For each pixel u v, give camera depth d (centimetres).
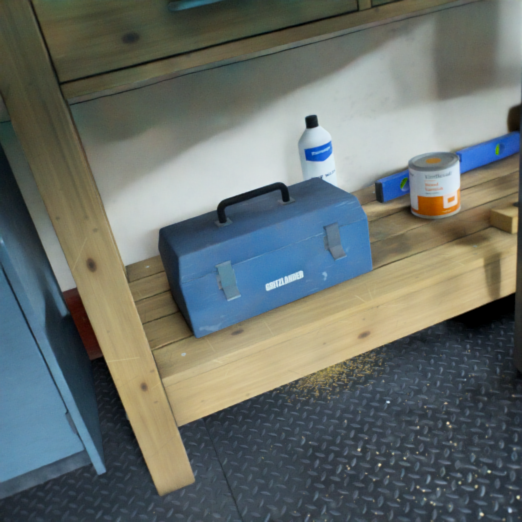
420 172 118.0
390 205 131.9
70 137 70.2
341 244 101.9
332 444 101.1
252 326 98.1
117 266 78.9
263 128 136.5
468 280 104.8
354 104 142.3
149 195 133.2
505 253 104.9
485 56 149.9
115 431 115.3
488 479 88.6
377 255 111.9
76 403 98.5
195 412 94.9
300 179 145.2
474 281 105.4
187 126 130.0
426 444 97.1
